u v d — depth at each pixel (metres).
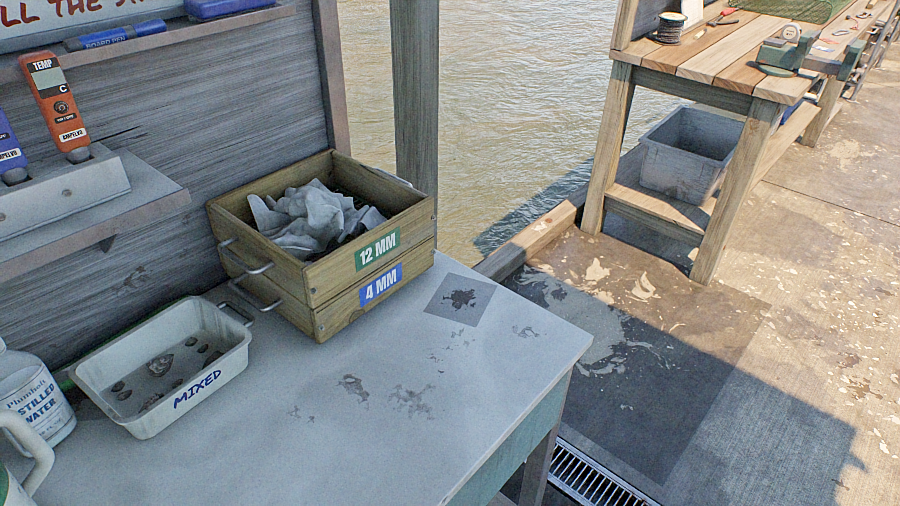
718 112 2.912
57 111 0.649
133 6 0.762
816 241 2.756
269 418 0.822
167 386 0.858
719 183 2.581
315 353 0.922
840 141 3.636
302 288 0.857
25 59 0.611
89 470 0.751
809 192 3.123
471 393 0.866
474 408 0.844
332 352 0.925
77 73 0.752
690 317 2.314
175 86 0.859
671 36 2.274
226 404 0.839
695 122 2.777
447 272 1.093
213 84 0.903
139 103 0.829
